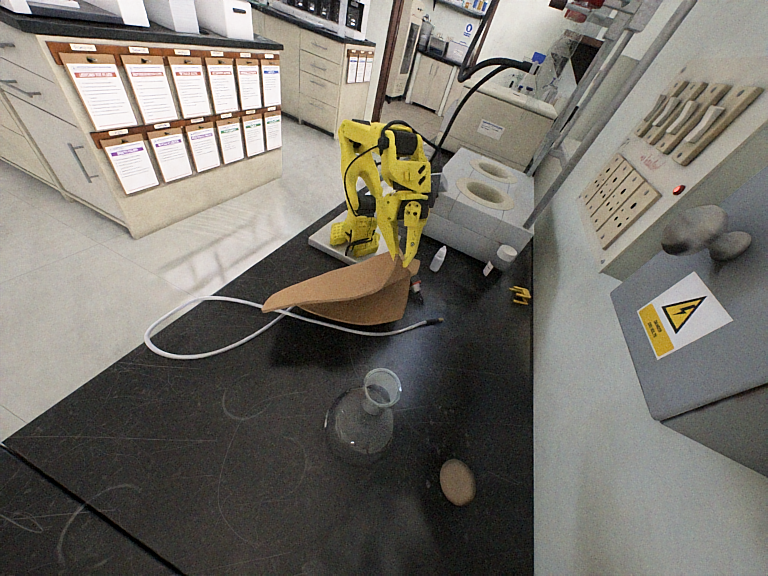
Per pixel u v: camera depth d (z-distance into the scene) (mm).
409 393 393
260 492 279
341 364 398
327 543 265
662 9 740
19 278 1139
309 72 2784
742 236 164
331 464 310
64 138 1160
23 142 1297
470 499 319
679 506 202
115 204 1319
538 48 2522
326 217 649
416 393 396
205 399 324
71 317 1083
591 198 435
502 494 333
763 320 138
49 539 227
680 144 296
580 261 510
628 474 247
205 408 317
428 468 332
